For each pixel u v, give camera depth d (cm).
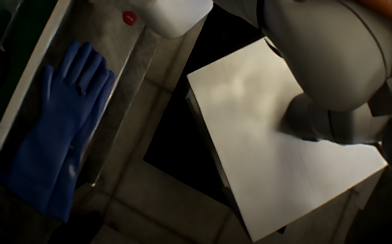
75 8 73.5
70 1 73.2
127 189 149.3
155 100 155.2
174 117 153.8
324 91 21.9
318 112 66.5
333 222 147.6
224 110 86.3
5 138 68.8
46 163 67.4
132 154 151.6
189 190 149.5
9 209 67.3
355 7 21.3
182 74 156.8
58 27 72.9
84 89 69.5
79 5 73.6
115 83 71.3
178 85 156.0
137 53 136.9
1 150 69.0
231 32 159.5
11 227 66.7
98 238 122.6
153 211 148.1
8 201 67.5
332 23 21.2
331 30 21.1
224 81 87.3
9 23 71.6
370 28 20.8
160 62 157.6
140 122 153.6
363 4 21.2
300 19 22.6
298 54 22.6
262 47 88.6
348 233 146.8
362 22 21.1
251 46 88.6
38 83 71.1
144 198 148.8
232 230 147.1
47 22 71.8
